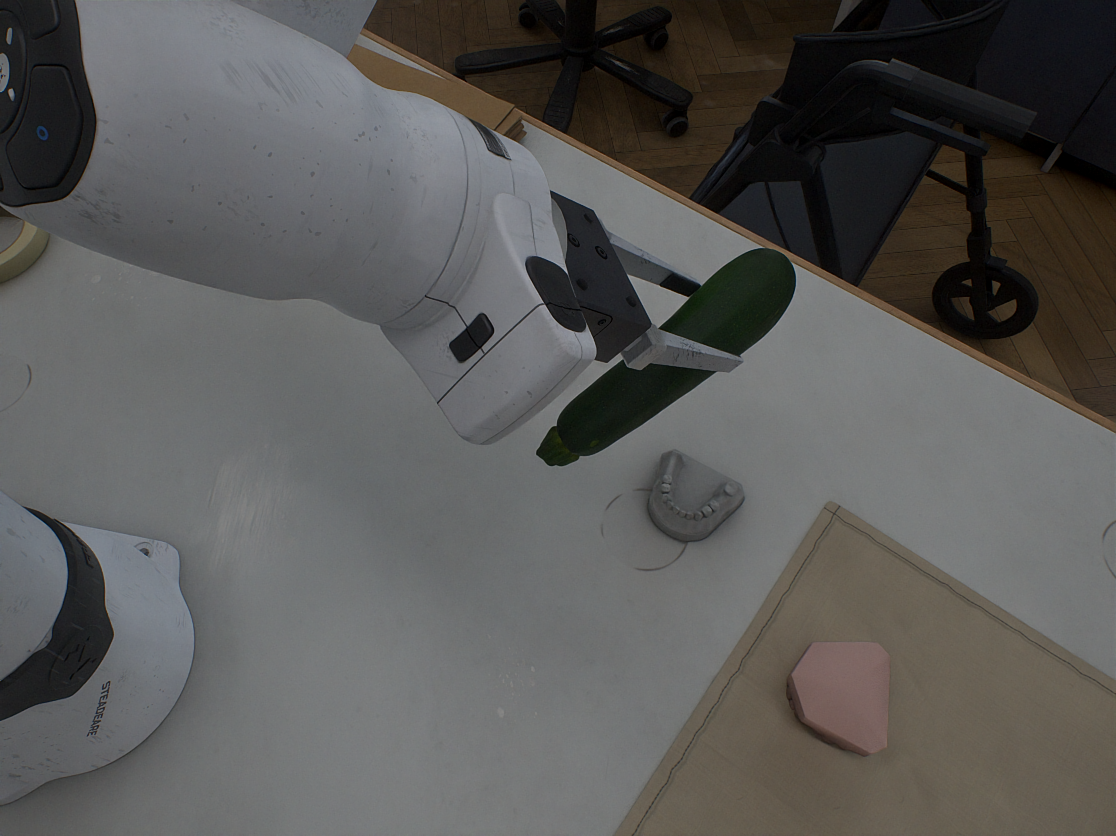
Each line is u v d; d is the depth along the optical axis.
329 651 0.558
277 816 0.505
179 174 0.214
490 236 0.286
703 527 0.590
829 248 1.067
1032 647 0.560
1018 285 1.595
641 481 0.626
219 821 0.504
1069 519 0.610
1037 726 0.533
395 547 0.598
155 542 0.588
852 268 1.193
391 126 0.260
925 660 0.555
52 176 0.207
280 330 0.700
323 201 0.241
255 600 0.577
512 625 0.568
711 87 2.194
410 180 0.265
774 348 0.691
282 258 0.246
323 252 0.251
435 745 0.527
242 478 0.627
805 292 0.723
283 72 0.228
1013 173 2.025
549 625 0.568
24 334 0.697
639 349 0.392
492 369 0.294
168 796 0.511
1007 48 1.864
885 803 0.509
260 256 0.243
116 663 0.484
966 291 1.687
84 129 0.201
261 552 0.595
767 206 1.256
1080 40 1.761
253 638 0.563
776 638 0.563
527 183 0.304
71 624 0.434
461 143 0.281
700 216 0.771
